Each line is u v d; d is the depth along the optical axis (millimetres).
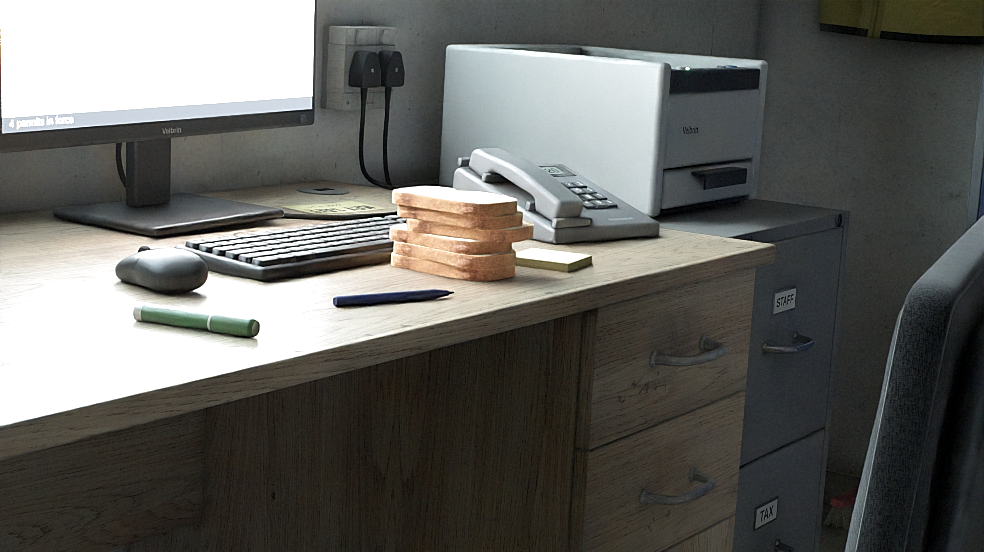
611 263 2007
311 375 1461
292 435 2169
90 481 2091
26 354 1396
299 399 2156
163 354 1423
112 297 1644
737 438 2264
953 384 986
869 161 3742
